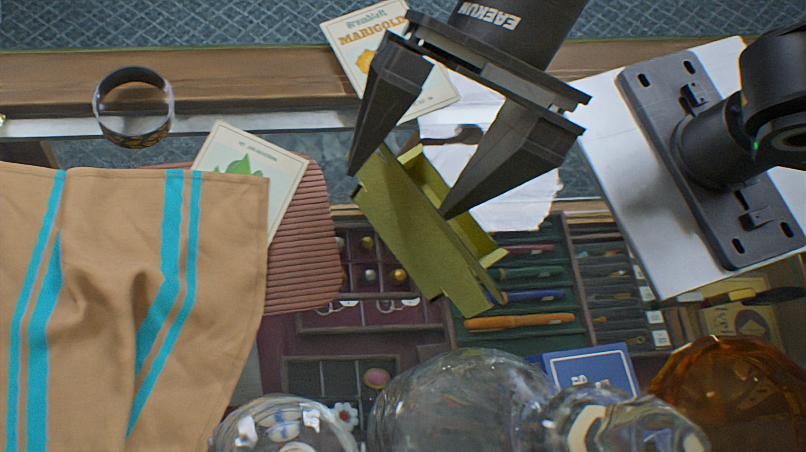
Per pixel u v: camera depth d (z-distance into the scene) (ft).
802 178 1.890
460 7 1.244
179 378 1.627
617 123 1.911
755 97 1.521
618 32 5.838
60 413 1.581
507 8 1.172
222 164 1.800
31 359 1.619
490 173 1.300
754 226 1.770
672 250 1.793
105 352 1.626
